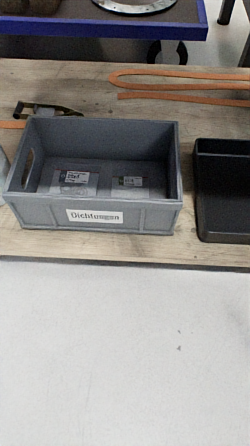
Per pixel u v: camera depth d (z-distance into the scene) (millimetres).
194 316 687
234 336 664
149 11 975
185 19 973
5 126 716
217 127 725
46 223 547
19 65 855
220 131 717
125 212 498
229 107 765
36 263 753
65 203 474
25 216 528
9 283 724
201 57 1257
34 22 958
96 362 633
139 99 779
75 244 552
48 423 576
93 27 962
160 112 752
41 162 630
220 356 642
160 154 631
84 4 1022
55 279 731
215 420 581
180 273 742
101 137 597
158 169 636
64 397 599
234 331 670
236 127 725
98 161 646
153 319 682
